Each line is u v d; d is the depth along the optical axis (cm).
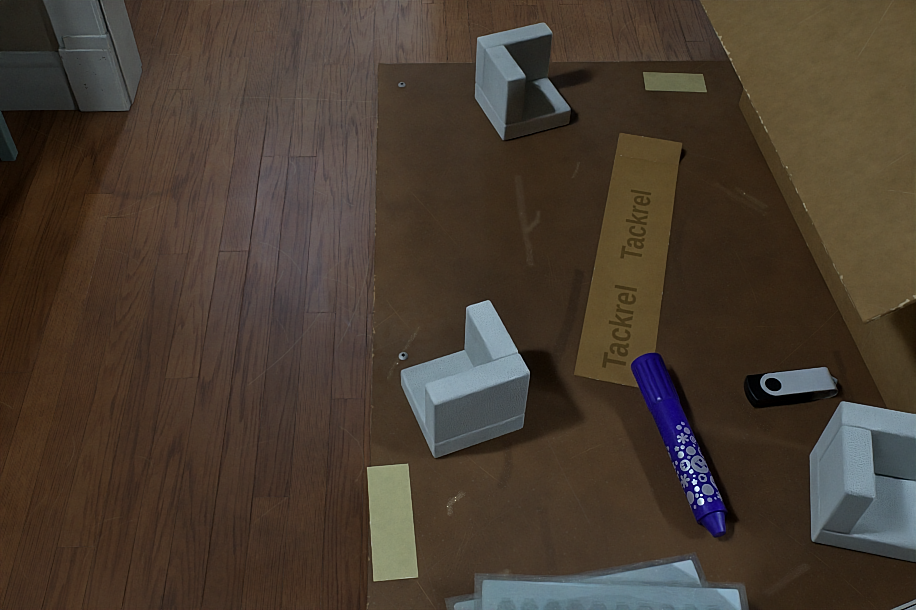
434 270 65.5
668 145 73.0
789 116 51.6
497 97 72.4
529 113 73.8
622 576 51.2
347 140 203.7
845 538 52.0
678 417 55.9
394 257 66.2
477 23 231.7
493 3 237.2
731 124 75.9
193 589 140.1
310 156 200.3
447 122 75.4
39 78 201.8
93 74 200.4
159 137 203.2
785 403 58.8
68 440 155.7
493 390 52.9
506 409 55.0
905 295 43.1
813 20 53.9
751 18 56.7
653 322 62.9
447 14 233.9
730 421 58.1
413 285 64.6
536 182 71.2
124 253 181.9
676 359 61.0
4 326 170.3
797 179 49.4
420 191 70.4
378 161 72.4
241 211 189.6
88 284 176.9
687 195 70.6
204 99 211.5
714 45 227.8
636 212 69.3
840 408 52.0
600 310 63.4
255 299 175.3
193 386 162.9
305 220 188.4
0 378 163.2
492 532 53.2
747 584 51.5
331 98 212.5
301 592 140.1
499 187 70.8
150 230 185.9
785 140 51.0
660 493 54.9
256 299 175.3
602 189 70.9
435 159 72.6
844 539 52.1
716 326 62.8
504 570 51.8
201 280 178.0
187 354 167.1
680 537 53.2
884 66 49.6
